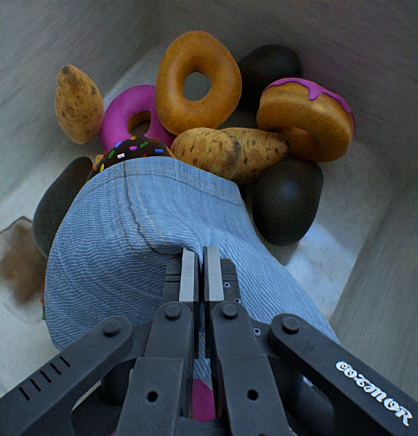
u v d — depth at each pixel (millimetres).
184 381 78
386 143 344
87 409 92
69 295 190
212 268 120
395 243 255
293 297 154
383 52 292
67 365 80
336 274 309
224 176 262
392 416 68
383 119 332
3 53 293
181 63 324
